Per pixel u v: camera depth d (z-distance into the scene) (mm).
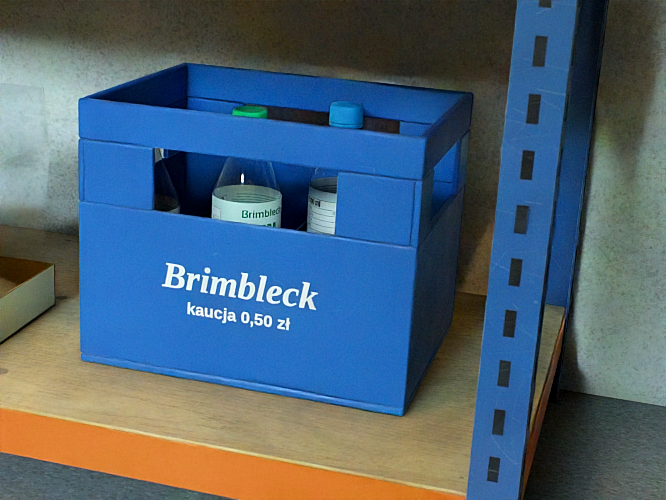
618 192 1224
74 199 1404
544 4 750
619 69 1188
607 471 1125
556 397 1263
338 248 956
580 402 1272
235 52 1296
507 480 851
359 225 945
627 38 1178
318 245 960
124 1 1316
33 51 1364
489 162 1252
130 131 978
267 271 980
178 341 1022
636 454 1162
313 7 1258
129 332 1033
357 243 950
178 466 930
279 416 973
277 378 1005
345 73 1269
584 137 1212
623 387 1282
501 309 816
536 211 789
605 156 1217
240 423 956
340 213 947
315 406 995
